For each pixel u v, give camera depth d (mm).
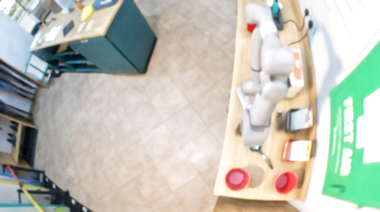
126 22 1575
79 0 3414
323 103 625
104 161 1904
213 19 2205
